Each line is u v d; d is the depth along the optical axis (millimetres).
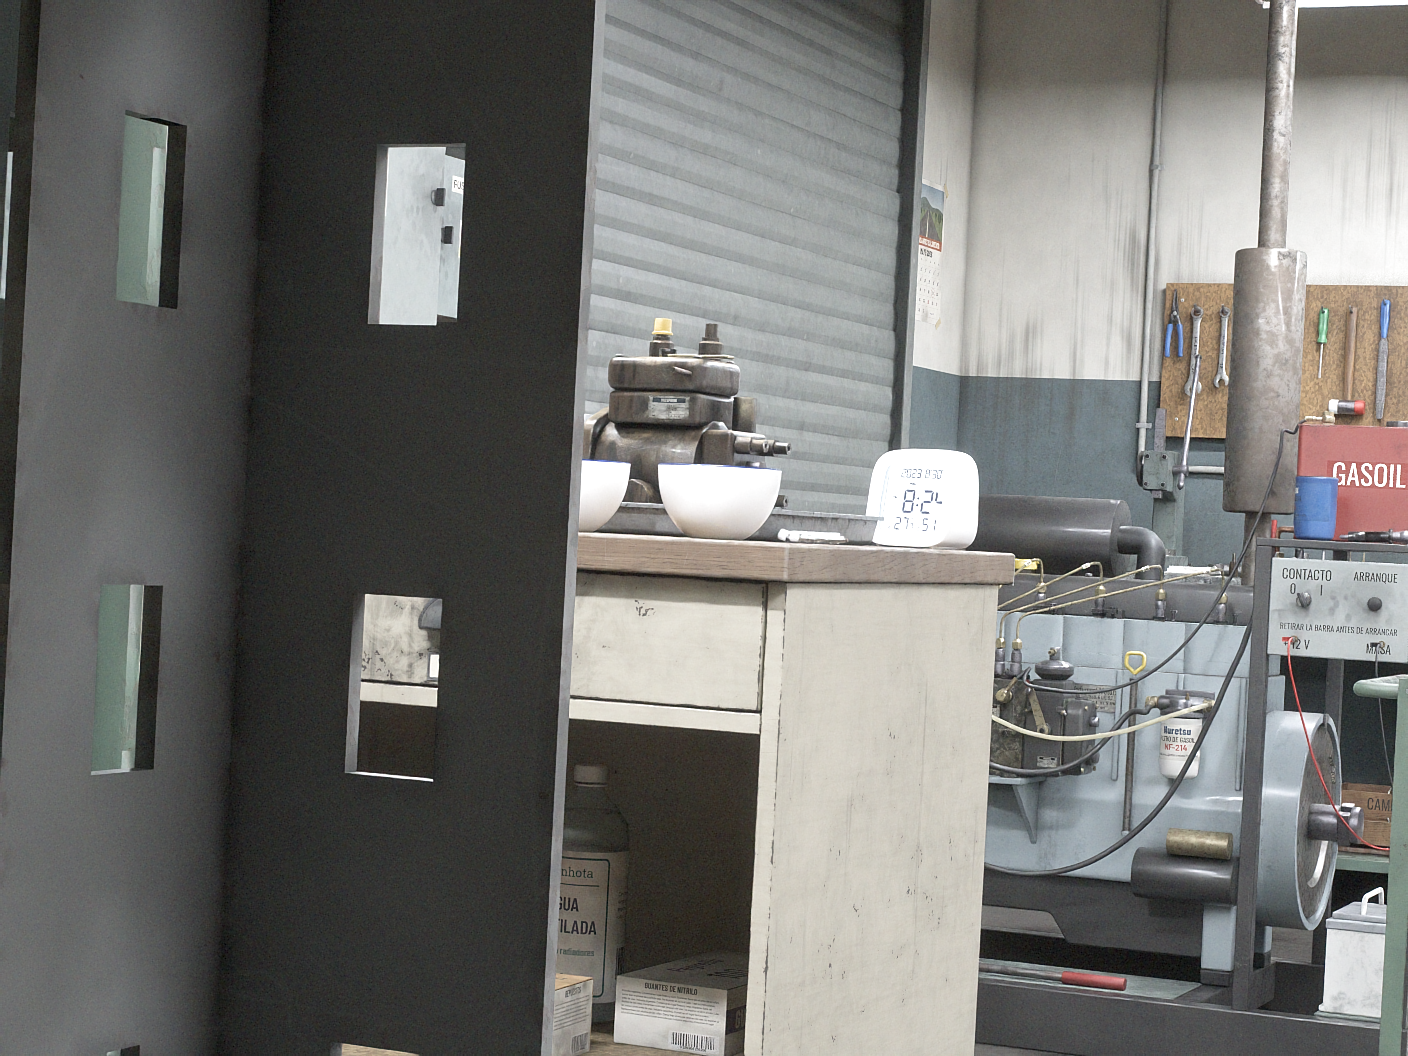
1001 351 8283
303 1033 251
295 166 254
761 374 6849
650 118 6233
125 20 235
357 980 249
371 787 249
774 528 2612
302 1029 251
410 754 3174
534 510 243
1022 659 5705
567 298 242
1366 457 5331
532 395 243
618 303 6121
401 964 247
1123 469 8125
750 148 6745
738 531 2469
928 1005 2774
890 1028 2677
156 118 240
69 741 233
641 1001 2694
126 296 257
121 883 241
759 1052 2390
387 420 249
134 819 242
